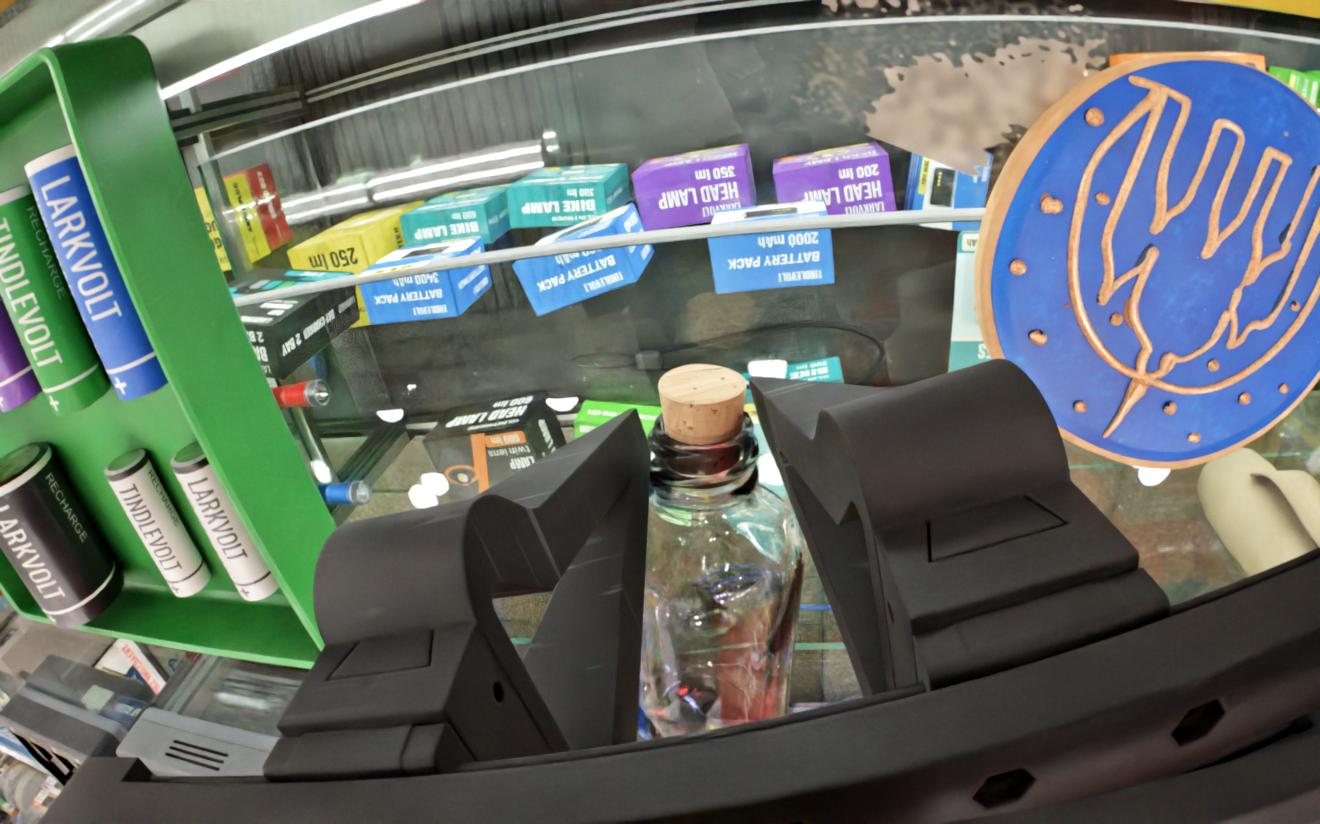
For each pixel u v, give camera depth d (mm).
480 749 58
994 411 58
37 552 175
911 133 108
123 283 133
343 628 67
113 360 137
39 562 176
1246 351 108
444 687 57
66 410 150
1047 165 100
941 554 54
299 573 164
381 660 63
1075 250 105
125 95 110
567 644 102
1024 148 100
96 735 306
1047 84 98
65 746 298
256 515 151
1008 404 58
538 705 72
